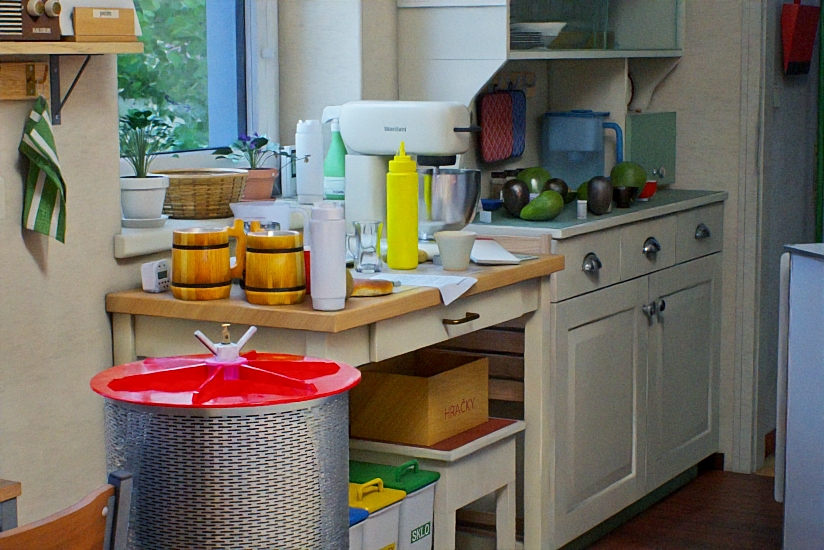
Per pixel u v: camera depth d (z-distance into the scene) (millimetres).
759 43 4971
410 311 3194
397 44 4126
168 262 3388
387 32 4081
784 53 5163
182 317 3132
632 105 5095
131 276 3288
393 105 3739
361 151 3800
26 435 3055
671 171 5038
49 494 3119
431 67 4089
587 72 4787
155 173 3636
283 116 4113
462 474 3610
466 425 3732
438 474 3525
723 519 4653
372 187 3800
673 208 4601
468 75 4041
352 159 3815
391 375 3612
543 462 3839
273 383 2347
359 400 3661
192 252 3115
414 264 3537
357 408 3666
